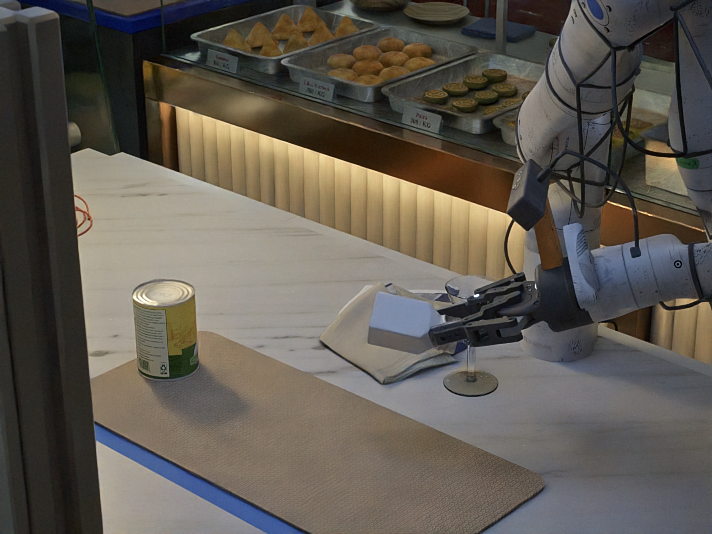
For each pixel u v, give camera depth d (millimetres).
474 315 1689
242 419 1850
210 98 3247
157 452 1785
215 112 3251
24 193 488
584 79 1600
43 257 498
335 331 2021
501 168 2774
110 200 2471
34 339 498
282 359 1993
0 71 460
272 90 3169
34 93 473
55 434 526
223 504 1696
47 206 488
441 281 2197
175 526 1660
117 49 3423
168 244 2317
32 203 491
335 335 2017
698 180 1571
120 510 1687
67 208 493
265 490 1713
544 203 1622
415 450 1785
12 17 467
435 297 2125
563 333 1964
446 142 2893
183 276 2217
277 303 2137
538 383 1932
